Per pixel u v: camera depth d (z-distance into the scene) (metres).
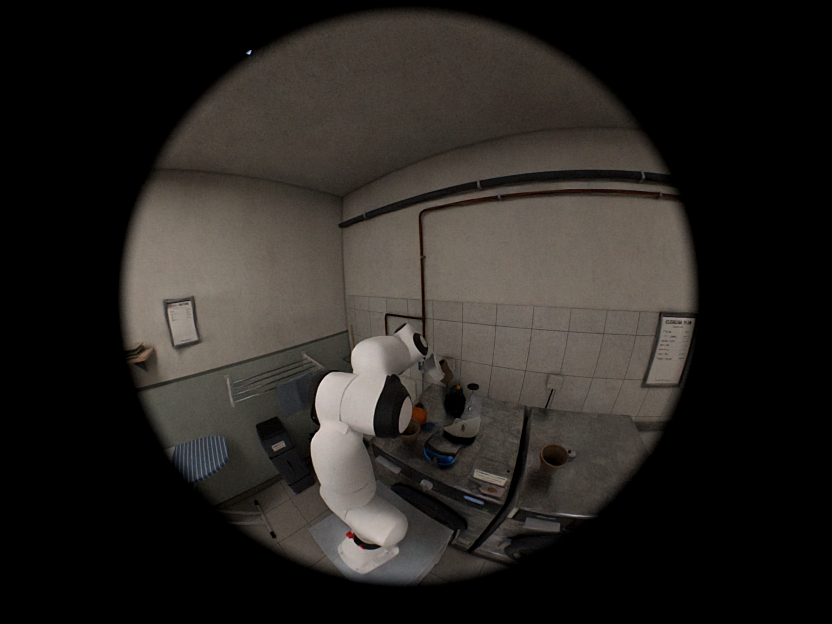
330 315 1.577
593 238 0.594
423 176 1.078
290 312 1.263
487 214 0.894
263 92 0.326
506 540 0.297
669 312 0.347
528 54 0.224
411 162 1.092
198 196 0.609
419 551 0.256
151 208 0.361
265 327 1.094
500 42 0.211
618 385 0.531
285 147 0.719
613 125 0.347
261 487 0.789
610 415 0.501
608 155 0.438
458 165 0.932
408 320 1.288
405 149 0.937
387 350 0.369
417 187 1.116
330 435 0.233
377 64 0.345
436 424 0.777
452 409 0.861
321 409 0.274
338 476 0.195
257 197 0.956
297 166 0.940
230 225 0.835
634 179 0.385
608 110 0.287
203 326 0.723
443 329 1.136
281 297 1.199
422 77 0.416
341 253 1.645
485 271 0.950
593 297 0.629
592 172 0.493
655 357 0.397
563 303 0.725
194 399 0.599
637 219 0.427
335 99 0.487
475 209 0.928
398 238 1.260
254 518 0.499
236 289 0.916
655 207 0.344
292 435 1.172
